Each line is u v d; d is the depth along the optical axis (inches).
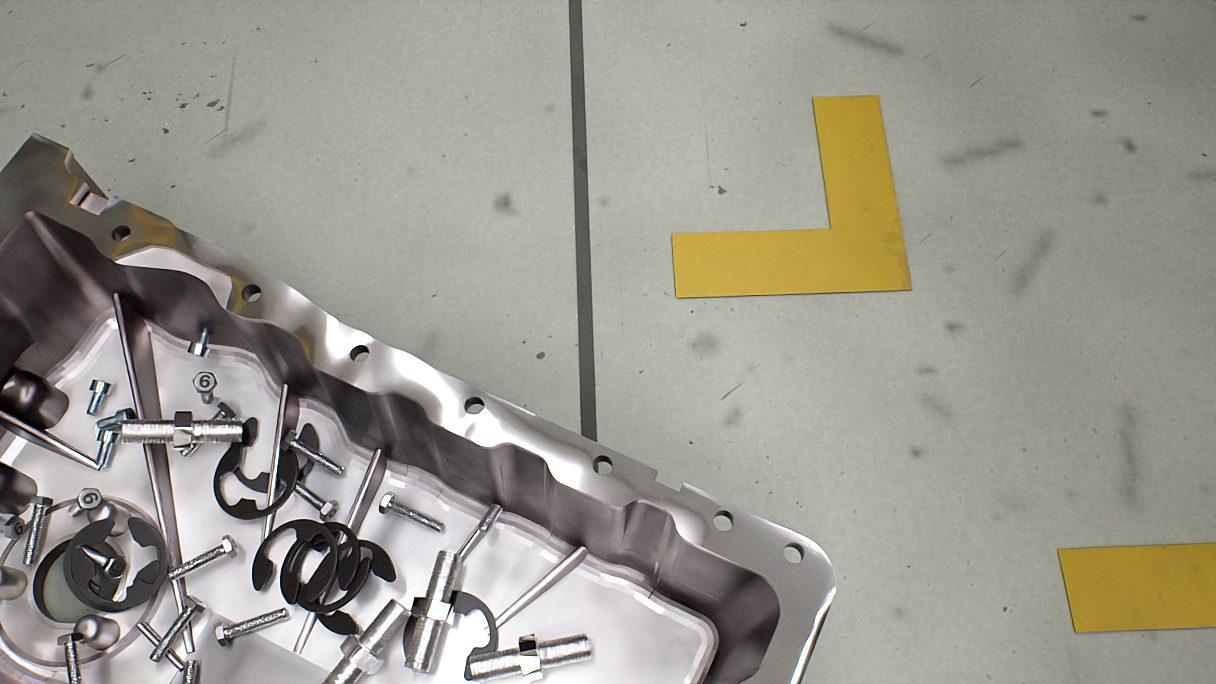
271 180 23.64
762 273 22.71
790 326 22.26
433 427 17.54
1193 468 21.06
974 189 23.65
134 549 19.93
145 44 25.14
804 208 23.42
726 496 20.78
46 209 18.78
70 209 18.78
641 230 23.18
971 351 22.06
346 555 19.97
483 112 24.41
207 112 24.37
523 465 17.76
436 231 23.14
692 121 24.34
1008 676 19.44
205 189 23.54
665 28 25.42
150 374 21.16
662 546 17.94
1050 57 25.13
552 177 23.71
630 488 16.78
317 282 22.62
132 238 18.55
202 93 24.58
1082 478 20.97
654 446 21.18
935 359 21.98
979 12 25.67
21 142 24.01
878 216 23.29
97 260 19.67
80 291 20.83
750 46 25.21
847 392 21.67
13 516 20.08
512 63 24.97
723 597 18.19
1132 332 22.25
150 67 24.87
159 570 19.39
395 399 17.80
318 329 17.87
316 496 20.11
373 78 24.78
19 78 24.72
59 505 20.23
